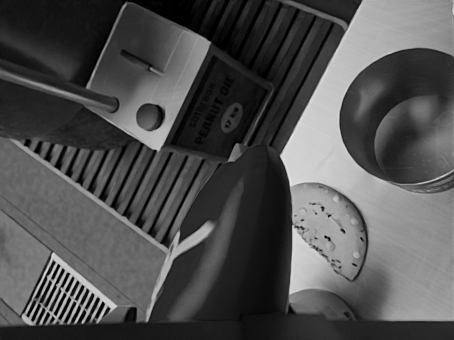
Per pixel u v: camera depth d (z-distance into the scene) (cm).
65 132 123.3
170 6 133.9
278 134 133.0
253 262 10.4
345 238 37.3
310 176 40.5
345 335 7.4
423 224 36.5
